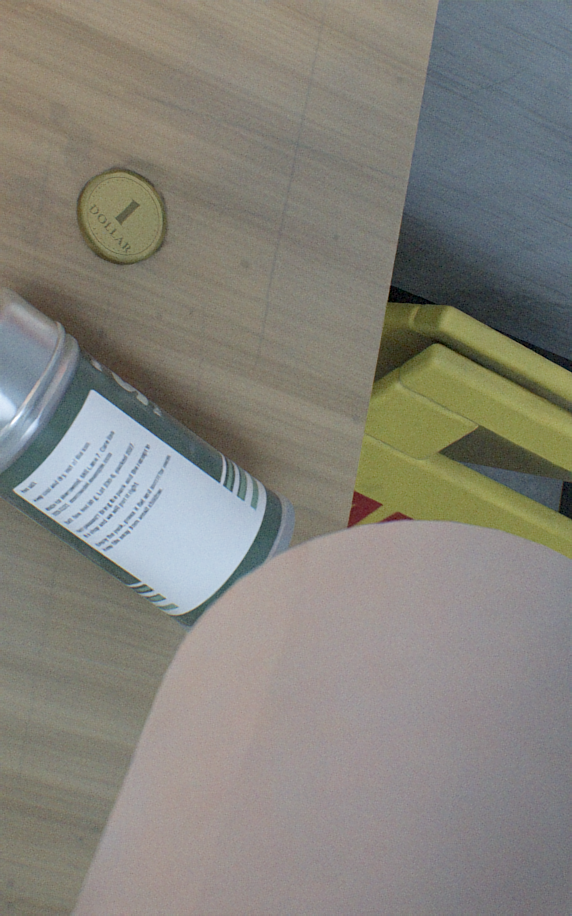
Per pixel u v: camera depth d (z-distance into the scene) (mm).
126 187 505
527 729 139
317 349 530
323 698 141
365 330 540
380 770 129
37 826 451
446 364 869
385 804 124
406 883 115
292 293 529
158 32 525
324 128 549
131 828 136
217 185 524
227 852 121
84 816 458
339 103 554
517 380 916
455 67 1141
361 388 535
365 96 560
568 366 1597
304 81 549
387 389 891
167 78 523
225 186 525
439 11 1081
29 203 491
